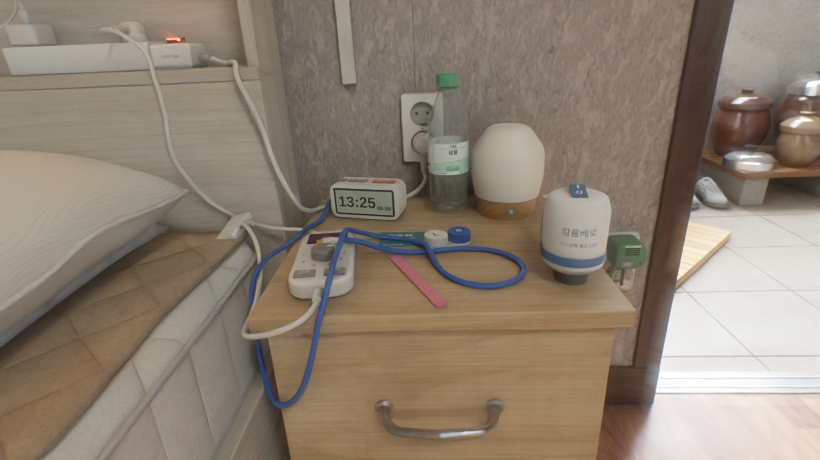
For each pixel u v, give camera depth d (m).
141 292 0.512
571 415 0.520
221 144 0.684
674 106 0.760
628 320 0.456
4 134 0.692
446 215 0.720
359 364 0.506
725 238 1.667
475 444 0.543
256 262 0.687
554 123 0.778
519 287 0.504
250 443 0.576
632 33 0.722
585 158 0.799
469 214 0.719
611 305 0.462
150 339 0.456
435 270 0.551
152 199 0.553
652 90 0.752
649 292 0.885
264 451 0.626
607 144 0.788
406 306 0.479
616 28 0.720
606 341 0.481
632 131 0.778
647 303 0.894
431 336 0.488
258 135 0.676
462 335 0.486
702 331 1.212
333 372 0.511
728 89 2.270
